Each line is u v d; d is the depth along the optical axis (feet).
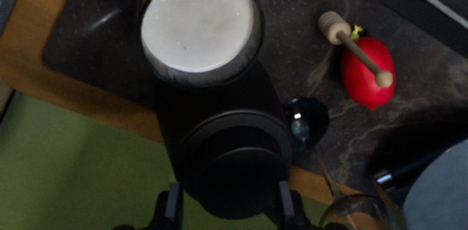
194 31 0.926
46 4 1.209
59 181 2.766
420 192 1.495
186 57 0.952
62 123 2.584
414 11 1.440
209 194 1.063
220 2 0.906
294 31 1.399
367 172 1.772
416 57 1.541
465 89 1.658
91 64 1.320
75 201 2.866
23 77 1.298
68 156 2.695
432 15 1.461
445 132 1.748
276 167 1.063
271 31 1.383
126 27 1.286
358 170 1.756
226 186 1.062
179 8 0.896
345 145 1.678
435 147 1.701
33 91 1.325
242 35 0.952
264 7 1.339
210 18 0.919
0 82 2.734
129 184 2.903
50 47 1.271
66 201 2.850
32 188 2.744
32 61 1.280
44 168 2.696
